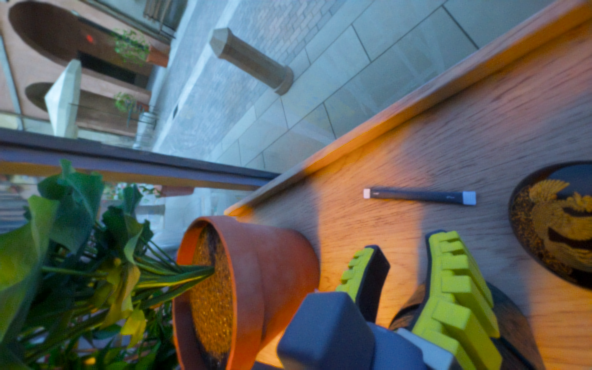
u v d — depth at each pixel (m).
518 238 0.150
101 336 0.615
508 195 0.172
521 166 0.169
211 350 0.226
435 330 0.077
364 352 0.065
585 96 0.151
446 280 0.092
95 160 0.362
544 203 0.129
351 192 0.277
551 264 0.130
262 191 0.373
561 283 0.148
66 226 0.117
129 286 0.123
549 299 0.150
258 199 0.399
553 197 0.125
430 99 0.206
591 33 0.153
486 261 0.176
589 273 0.112
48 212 0.105
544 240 0.130
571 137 0.153
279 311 0.214
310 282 0.269
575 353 0.140
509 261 0.167
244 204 0.412
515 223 0.150
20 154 0.302
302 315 0.074
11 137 0.303
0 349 0.099
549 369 0.146
